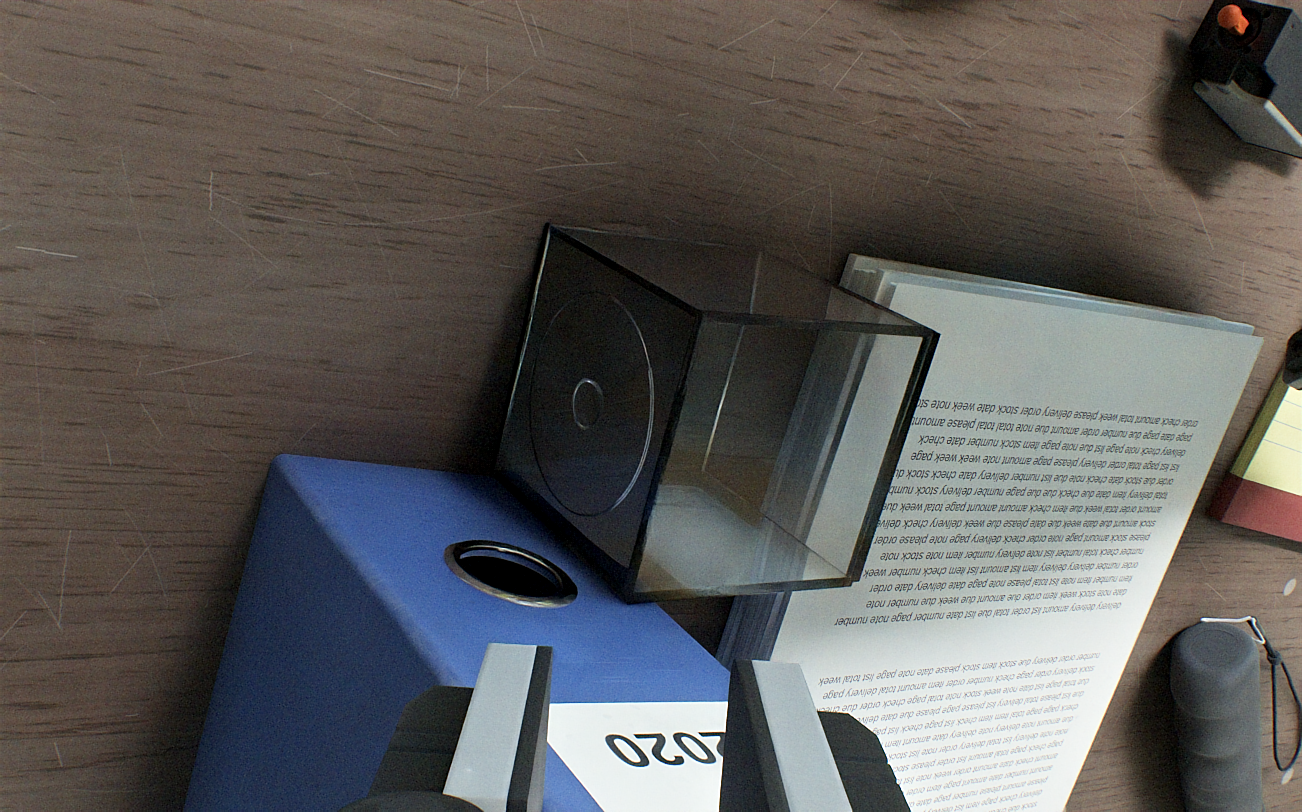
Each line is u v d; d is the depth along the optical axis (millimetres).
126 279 300
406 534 315
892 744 497
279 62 299
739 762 126
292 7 296
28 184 281
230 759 340
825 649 452
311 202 316
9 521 308
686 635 314
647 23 346
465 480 366
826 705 465
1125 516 520
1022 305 435
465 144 331
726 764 137
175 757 358
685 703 279
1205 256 521
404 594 283
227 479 333
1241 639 613
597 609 311
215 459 329
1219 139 496
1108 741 637
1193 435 523
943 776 524
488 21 322
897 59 396
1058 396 466
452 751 118
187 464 326
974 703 516
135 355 308
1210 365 510
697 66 359
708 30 357
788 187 393
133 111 287
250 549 343
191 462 326
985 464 459
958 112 419
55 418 304
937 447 441
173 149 294
